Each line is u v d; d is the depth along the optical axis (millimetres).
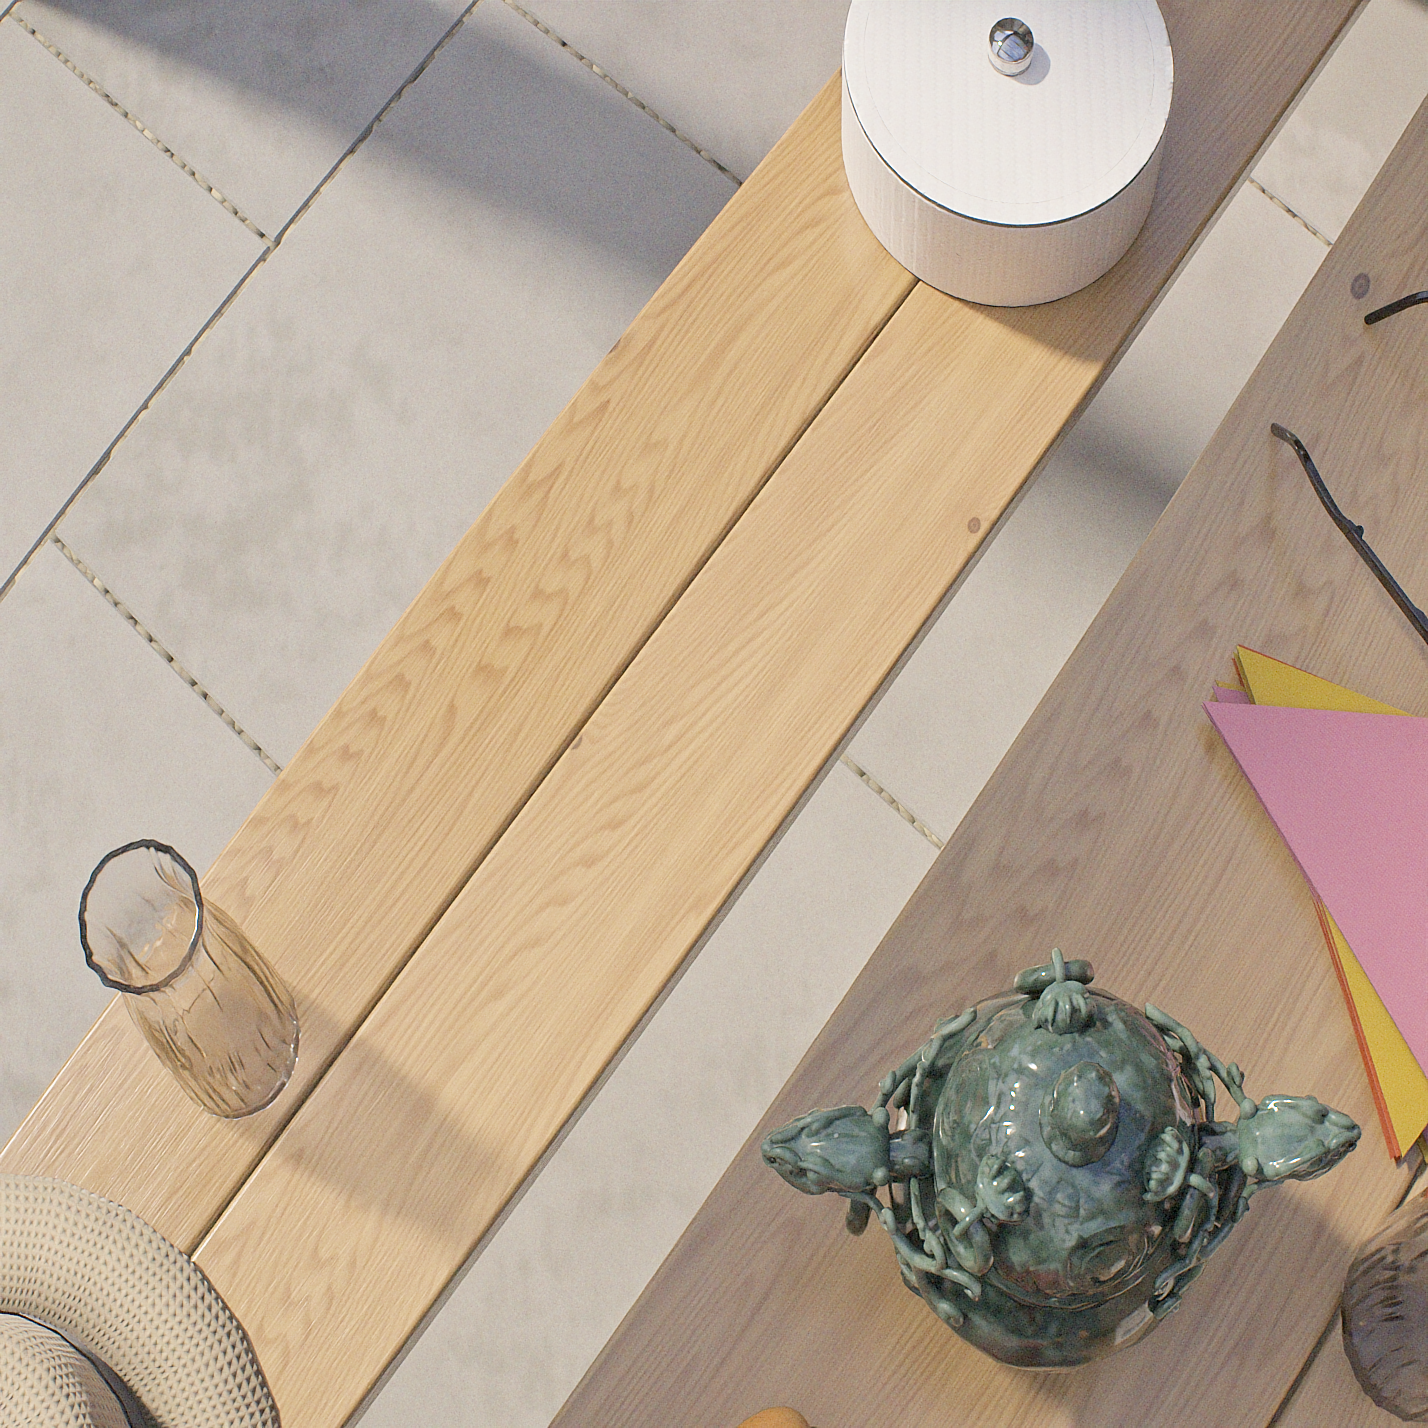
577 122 1996
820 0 2027
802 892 1770
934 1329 906
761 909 1767
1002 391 1370
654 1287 917
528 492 1362
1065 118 1331
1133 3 1356
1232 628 994
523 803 1307
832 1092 939
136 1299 1210
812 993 1745
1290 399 1028
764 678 1319
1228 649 991
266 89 2026
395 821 1302
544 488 1363
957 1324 805
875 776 1796
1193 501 1014
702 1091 1725
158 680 1849
